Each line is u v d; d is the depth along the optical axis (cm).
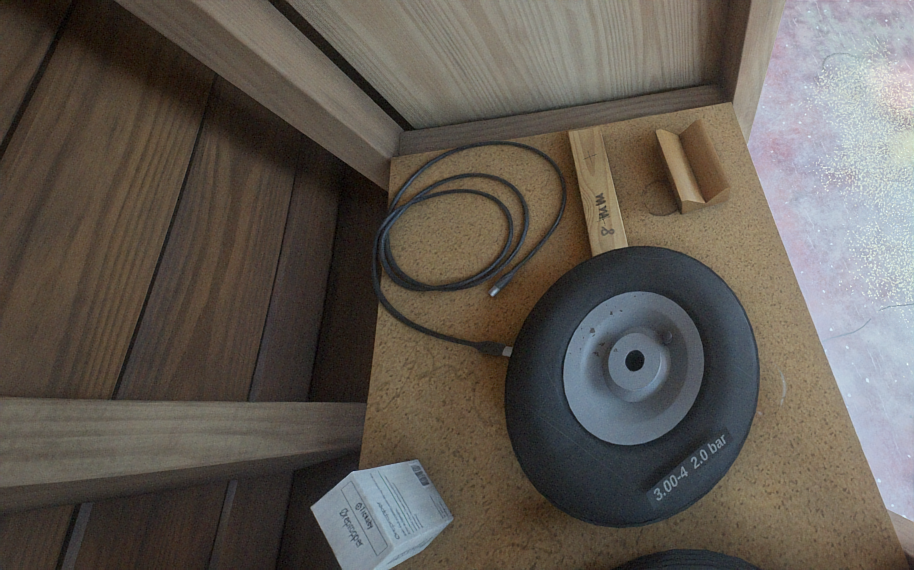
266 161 60.9
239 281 53.6
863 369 67.0
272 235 59.1
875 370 67.0
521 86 62.4
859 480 43.5
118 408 32.5
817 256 75.2
